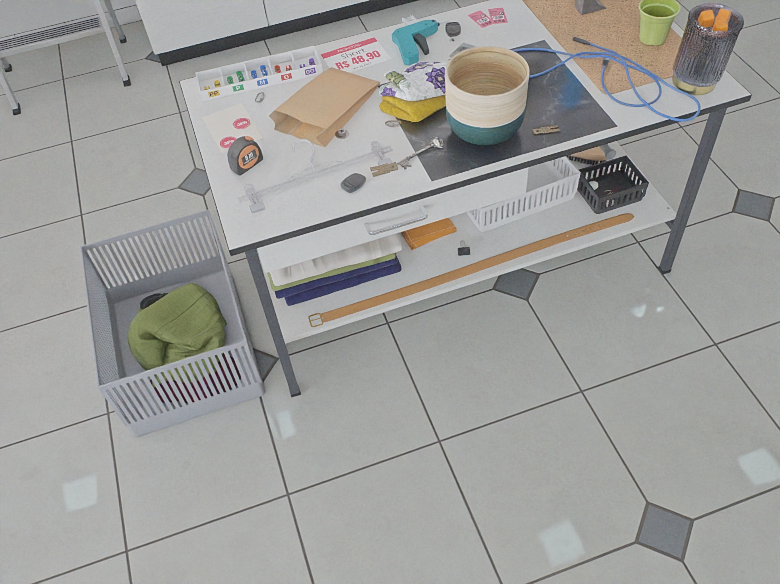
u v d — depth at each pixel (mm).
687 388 1993
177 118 2823
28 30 3121
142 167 2669
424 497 1859
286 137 1731
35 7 3064
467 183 1618
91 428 2041
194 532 1845
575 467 1880
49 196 2610
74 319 2273
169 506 1890
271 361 2133
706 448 1887
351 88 1789
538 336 2124
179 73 2993
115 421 2049
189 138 2747
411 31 1907
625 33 1879
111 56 3095
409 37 1892
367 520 1834
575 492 1841
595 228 2082
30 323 2277
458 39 1917
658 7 1832
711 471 1850
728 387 1986
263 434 1995
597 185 2162
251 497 1890
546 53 1854
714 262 2241
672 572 1712
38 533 1870
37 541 1858
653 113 1697
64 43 3176
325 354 2135
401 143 1692
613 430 1934
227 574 1777
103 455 1989
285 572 1771
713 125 1794
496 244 2075
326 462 1934
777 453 1867
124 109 2877
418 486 1878
